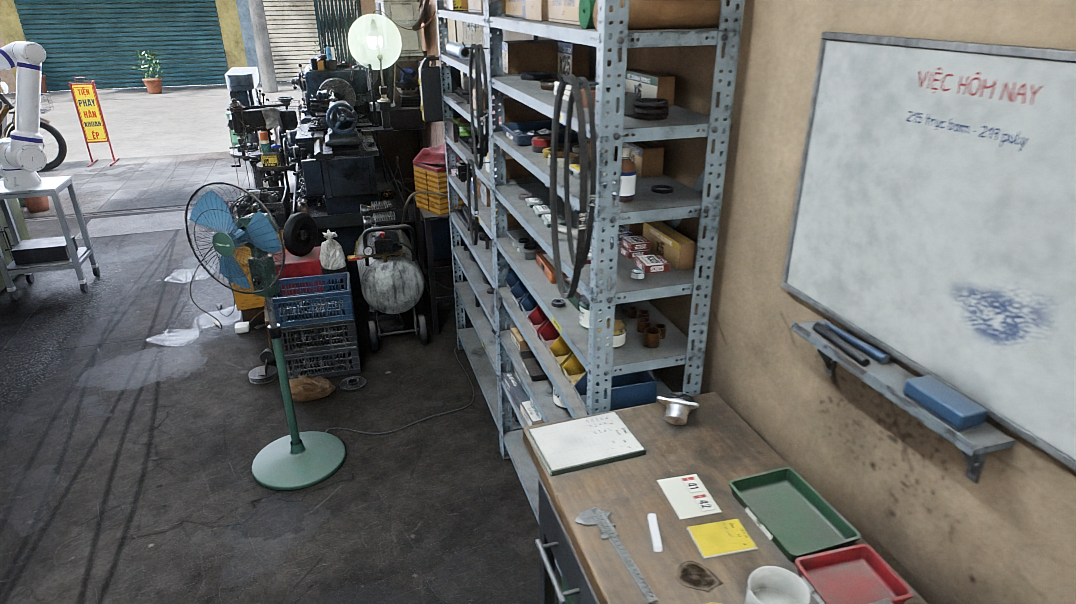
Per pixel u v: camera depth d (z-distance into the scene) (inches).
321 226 157.70
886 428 45.82
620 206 59.04
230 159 316.69
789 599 43.38
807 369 53.14
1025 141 33.58
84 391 132.76
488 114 86.35
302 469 108.40
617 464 55.96
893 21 40.90
